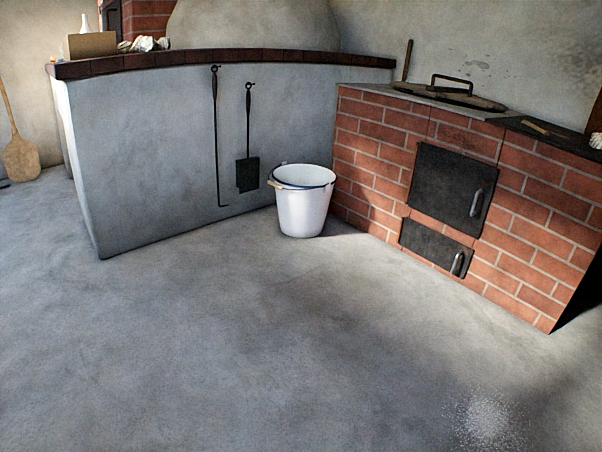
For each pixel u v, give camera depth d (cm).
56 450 59.2
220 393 81.0
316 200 140.3
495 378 85.6
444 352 96.1
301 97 161.3
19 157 187.5
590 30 111.8
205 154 139.8
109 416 69.3
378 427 74.2
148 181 126.9
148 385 80.0
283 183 136.8
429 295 120.6
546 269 96.3
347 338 101.2
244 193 163.3
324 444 70.0
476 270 119.4
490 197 106.3
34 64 183.0
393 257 142.0
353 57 170.4
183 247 139.2
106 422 67.6
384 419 76.2
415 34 179.5
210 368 87.9
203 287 118.0
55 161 222.3
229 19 133.0
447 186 118.6
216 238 147.1
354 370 90.4
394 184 138.6
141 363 86.0
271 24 140.6
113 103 104.3
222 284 120.3
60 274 115.1
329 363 92.4
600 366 85.8
